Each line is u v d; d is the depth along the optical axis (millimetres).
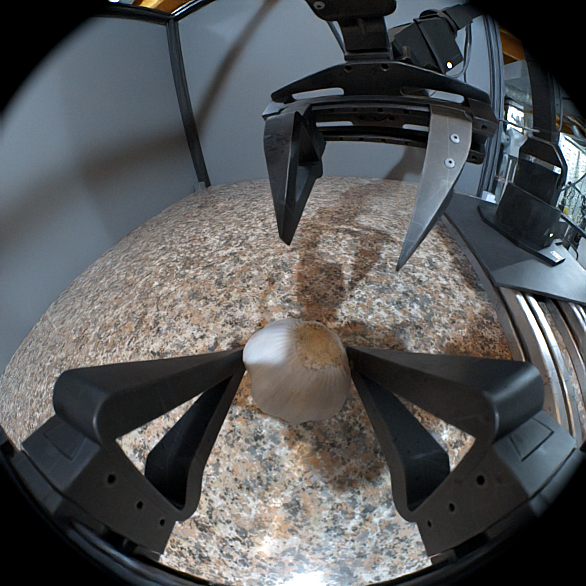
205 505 82
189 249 356
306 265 271
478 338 150
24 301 220
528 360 99
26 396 113
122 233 519
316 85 89
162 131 540
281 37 337
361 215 380
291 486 94
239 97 537
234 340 193
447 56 70
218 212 497
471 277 214
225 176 803
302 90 97
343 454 108
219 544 58
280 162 92
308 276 253
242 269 281
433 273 230
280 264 279
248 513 80
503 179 1628
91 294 298
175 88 492
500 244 191
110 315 241
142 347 193
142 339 202
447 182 57
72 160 276
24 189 167
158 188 618
